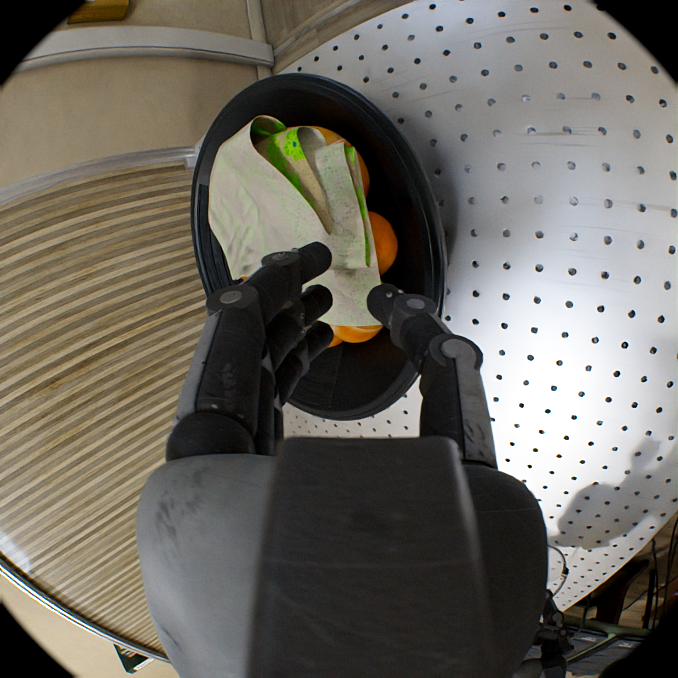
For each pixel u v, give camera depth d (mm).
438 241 153
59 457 302
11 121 331
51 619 461
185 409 53
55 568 259
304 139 150
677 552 524
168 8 539
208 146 253
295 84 157
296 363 134
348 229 161
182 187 408
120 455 390
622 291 138
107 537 358
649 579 608
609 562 193
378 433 381
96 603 308
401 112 186
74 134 538
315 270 122
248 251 230
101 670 543
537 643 163
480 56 125
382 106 192
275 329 113
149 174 358
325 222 162
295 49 893
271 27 878
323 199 154
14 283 231
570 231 150
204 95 849
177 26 617
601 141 107
